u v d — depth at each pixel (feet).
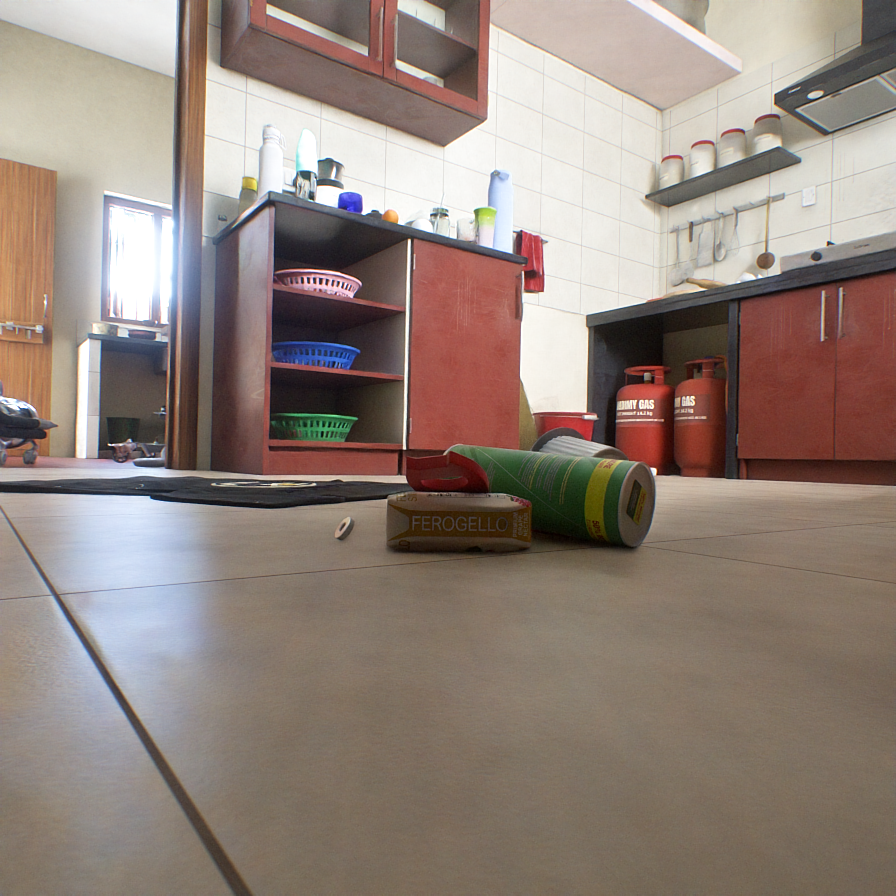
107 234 17.200
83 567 1.231
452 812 0.409
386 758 0.480
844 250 8.645
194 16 7.798
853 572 1.381
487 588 1.120
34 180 15.513
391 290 7.779
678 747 0.510
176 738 0.505
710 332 11.972
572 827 0.395
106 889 0.330
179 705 0.571
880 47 8.445
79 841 0.370
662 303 10.394
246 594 1.029
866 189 9.926
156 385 17.636
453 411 7.814
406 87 8.330
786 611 0.998
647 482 1.744
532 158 10.923
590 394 11.675
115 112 17.021
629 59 11.255
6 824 0.385
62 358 16.375
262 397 6.599
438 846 0.373
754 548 1.738
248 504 2.762
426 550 1.546
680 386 10.485
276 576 1.185
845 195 10.162
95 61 16.750
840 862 0.367
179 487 3.703
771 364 9.081
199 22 7.831
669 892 0.338
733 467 9.482
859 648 0.804
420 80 8.429
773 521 2.583
